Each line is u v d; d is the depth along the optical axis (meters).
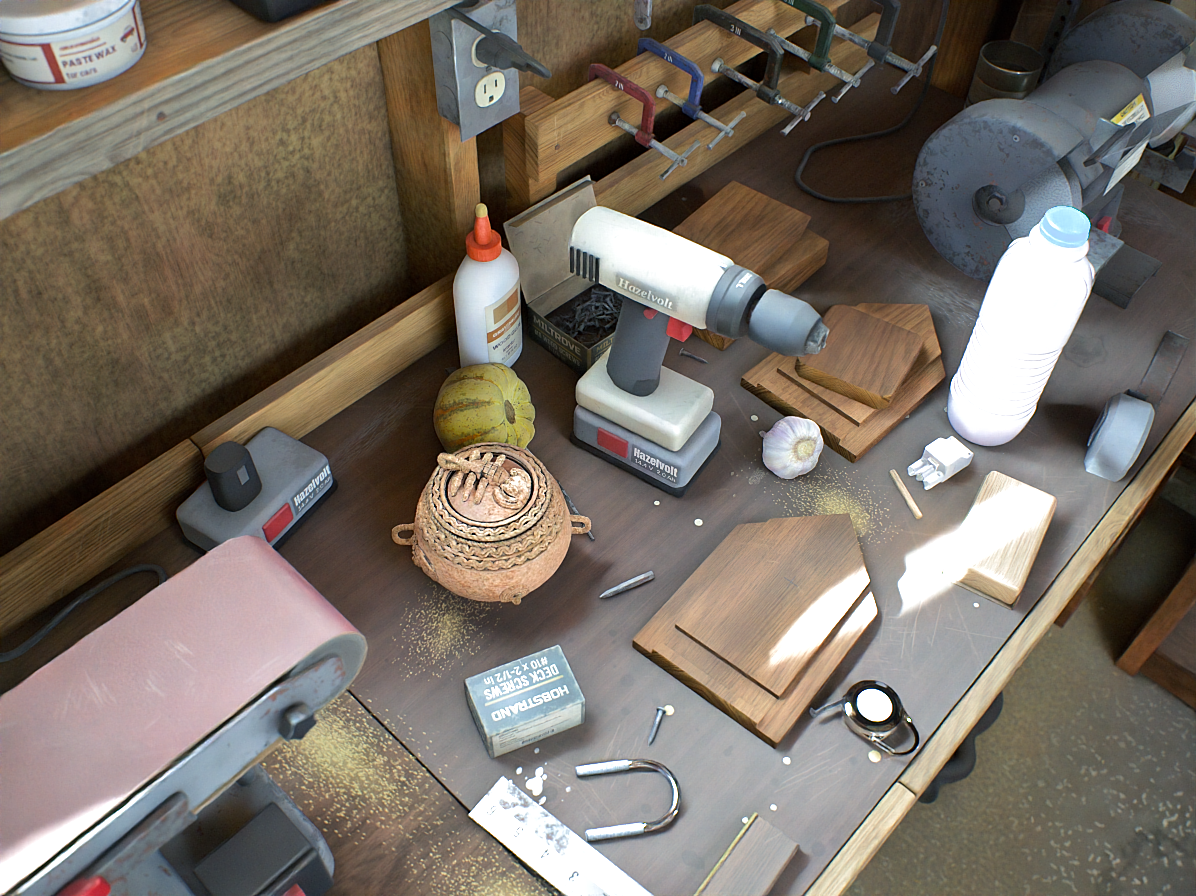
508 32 0.899
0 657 0.793
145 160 0.857
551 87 1.180
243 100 0.694
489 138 1.151
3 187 0.605
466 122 0.921
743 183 1.288
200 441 0.928
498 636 0.882
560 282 1.097
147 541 0.936
